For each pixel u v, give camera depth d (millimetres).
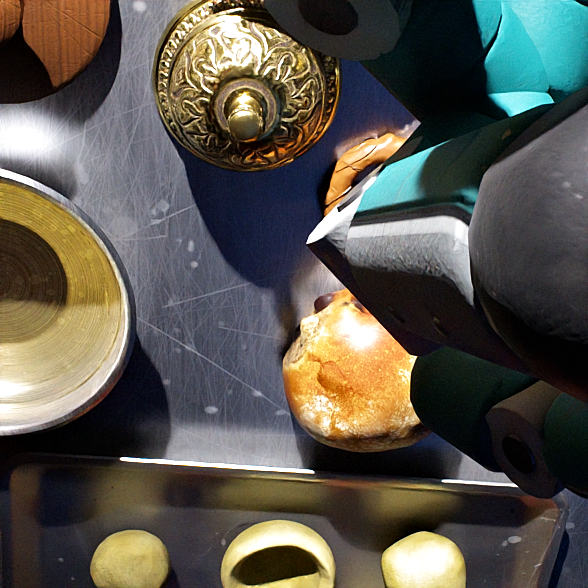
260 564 619
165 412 585
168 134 506
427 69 110
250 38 443
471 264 57
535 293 50
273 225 531
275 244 537
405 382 511
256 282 547
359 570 644
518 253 50
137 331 559
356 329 514
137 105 499
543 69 117
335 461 605
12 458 573
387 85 117
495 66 112
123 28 481
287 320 558
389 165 94
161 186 519
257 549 585
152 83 492
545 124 55
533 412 140
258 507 618
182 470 580
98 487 607
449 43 109
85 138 506
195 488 610
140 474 604
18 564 615
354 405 515
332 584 600
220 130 452
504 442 146
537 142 53
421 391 159
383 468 608
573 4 117
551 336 50
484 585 654
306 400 530
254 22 451
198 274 544
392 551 607
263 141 456
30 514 609
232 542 604
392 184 83
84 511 616
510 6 118
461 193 61
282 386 579
